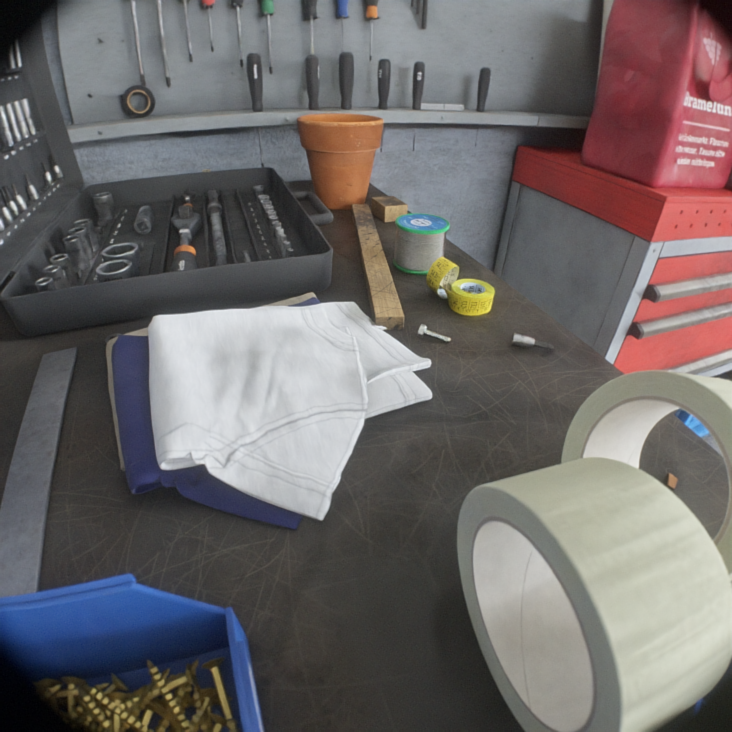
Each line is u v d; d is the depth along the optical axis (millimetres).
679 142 687
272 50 698
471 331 400
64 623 126
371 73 777
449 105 827
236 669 140
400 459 271
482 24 785
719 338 1036
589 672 154
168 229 561
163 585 197
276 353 315
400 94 819
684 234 738
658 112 655
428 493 250
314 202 602
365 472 261
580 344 388
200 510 234
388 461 269
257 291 419
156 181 685
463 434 290
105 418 289
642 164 716
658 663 97
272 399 278
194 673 155
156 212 654
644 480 136
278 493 236
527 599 182
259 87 678
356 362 326
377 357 342
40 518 216
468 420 302
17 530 208
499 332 400
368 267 473
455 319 417
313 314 373
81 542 211
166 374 276
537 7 795
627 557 111
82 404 299
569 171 863
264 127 796
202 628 157
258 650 177
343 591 201
